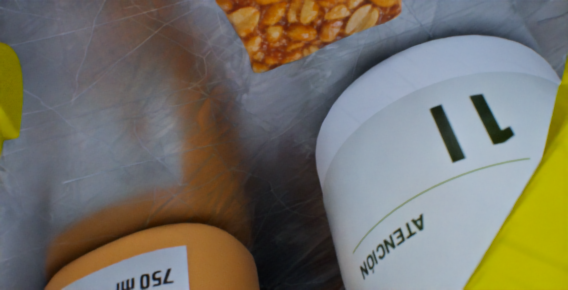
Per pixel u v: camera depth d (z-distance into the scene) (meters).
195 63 0.191
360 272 0.175
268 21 0.166
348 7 0.167
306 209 0.252
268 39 0.170
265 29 0.168
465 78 0.180
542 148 0.163
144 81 0.193
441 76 0.183
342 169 0.191
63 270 0.248
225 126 0.212
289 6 0.164
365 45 0.196
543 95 0.179
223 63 0.193
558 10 0.198
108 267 0.234
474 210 0.155
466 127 0.169
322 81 0.204
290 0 0.162
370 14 0.170
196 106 0.203
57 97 0.192
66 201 0.227
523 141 0.164
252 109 0.208
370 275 0.170
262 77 0.199
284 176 0.235
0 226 0.231
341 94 0.206
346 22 0.170
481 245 0.150
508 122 0.168
